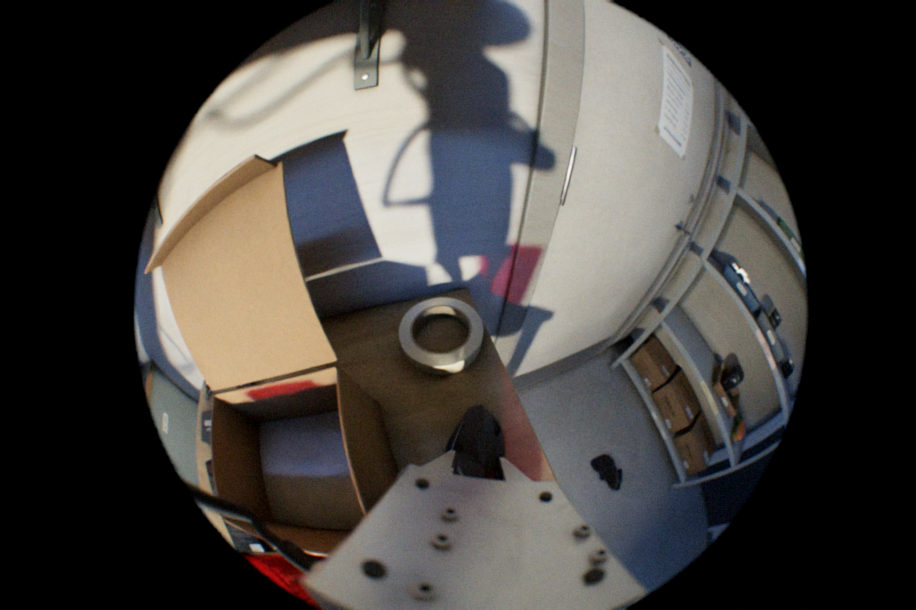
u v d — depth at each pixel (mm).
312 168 145
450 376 248
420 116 150
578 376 1078
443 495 59
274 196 76
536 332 591
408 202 224
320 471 130
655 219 390
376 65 82
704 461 342
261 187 68
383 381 236
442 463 116
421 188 216
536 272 376
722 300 493
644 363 893
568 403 968
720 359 505
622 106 156
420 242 271
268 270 92
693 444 457
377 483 105
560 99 148
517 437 198
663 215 388
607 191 291
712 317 568
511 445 192
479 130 180
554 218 294
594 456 749
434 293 350
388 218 230
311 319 118
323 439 156
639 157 238
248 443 103
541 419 914
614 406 931
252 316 95
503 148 204
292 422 158
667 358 838
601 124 187
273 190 74
